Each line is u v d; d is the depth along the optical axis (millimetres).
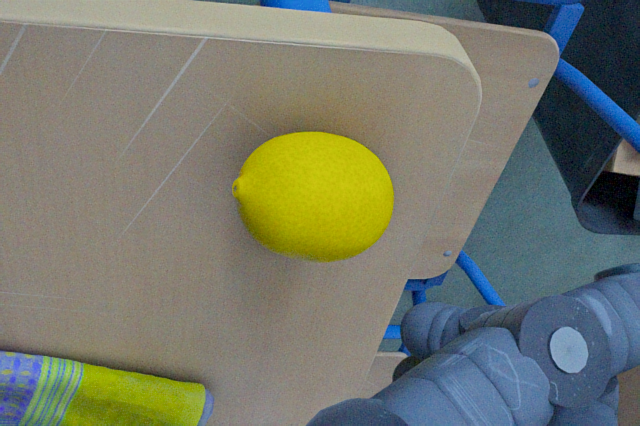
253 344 392
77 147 271
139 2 249
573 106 784
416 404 89
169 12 248
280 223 247
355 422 86
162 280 338
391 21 275
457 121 292
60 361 364
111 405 384
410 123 289
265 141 284
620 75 705
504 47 633
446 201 776
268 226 249
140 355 382
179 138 275
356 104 277
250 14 258
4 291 326
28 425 402
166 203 300
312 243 253
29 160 272
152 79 253
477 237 1569
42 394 369
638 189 803
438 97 281
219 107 267
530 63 651
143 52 245
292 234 249
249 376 417
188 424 400
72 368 365
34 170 276
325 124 282
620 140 693
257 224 252
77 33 235
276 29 254
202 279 343
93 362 380
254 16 258
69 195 288
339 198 248
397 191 318
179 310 358
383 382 1060
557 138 812
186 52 247
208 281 344
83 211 296
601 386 99
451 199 775
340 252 262
